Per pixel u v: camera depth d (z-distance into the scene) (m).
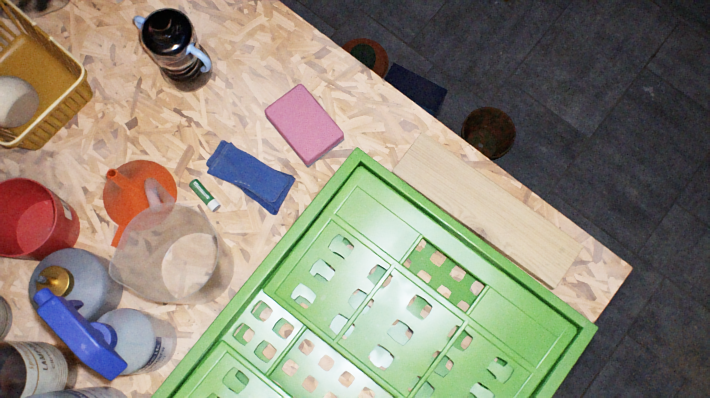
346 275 0.770
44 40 0.844
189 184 0.849
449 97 1.921
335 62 0.903
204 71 0.838
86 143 0.873
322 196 0.766
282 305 0.769
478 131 1.891
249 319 0.776
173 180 0.860
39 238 0.841
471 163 0.874
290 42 0.908
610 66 1.950
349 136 0.880
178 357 0.814
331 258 0.773
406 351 0.755
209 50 0.904
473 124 1.849
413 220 0.770
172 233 0.848
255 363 0.769
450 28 1.970
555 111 1.917
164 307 0.827
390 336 0.761
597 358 1.764
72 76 0.885
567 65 1.949
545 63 1.950
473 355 0.749
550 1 1.994
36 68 0.891
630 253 1.828
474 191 0.847
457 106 1.916
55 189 0.859
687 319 1.790
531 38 1.966
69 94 0.806
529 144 1.893
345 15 1.975
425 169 0.852
